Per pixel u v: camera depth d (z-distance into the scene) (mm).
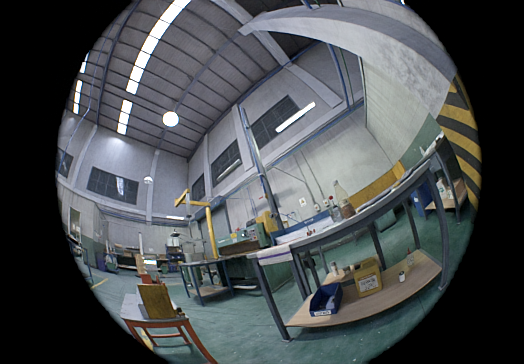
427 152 656
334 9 687
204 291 1587
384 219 2012
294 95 5548
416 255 407
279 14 1600
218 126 9218
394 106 1451
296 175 4581
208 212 3743
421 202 979
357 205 926
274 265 2044
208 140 9664
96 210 1788
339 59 4437
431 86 246
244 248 2438
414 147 1374
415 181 356
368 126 3180
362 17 445
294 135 5033
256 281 2103
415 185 352
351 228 515
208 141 9612
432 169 601
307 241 608
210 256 6077
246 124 2187
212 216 6929
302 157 4609
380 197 506
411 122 1183
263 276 725
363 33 533
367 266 580
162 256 5234
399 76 553
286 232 1247
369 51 681
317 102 4735
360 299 465
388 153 2694
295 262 1178
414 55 225
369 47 632
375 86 1651
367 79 1741
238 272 2370
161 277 2962
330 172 3887
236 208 5939
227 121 8553
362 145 3412
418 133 1107
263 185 1559
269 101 6465
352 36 697
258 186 5475
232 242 2604
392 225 1862
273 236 1090
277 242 1056
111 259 1712
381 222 2038
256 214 5180
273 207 1482
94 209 1603
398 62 445
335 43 1063
